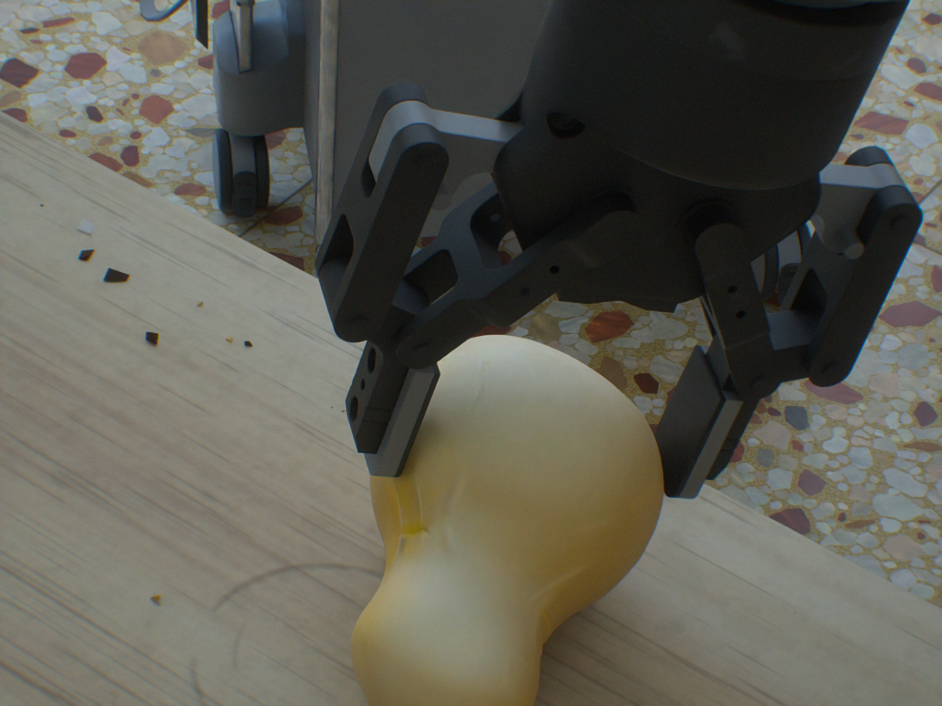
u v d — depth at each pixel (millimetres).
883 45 548
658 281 601
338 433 714
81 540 677
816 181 594
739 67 532
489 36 1930
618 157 572
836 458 2030
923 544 1965
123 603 661
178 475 697
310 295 757
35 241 767
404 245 573
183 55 2376
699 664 659
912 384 2102
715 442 642
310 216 2213
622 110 545
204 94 2333
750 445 2035
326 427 715
